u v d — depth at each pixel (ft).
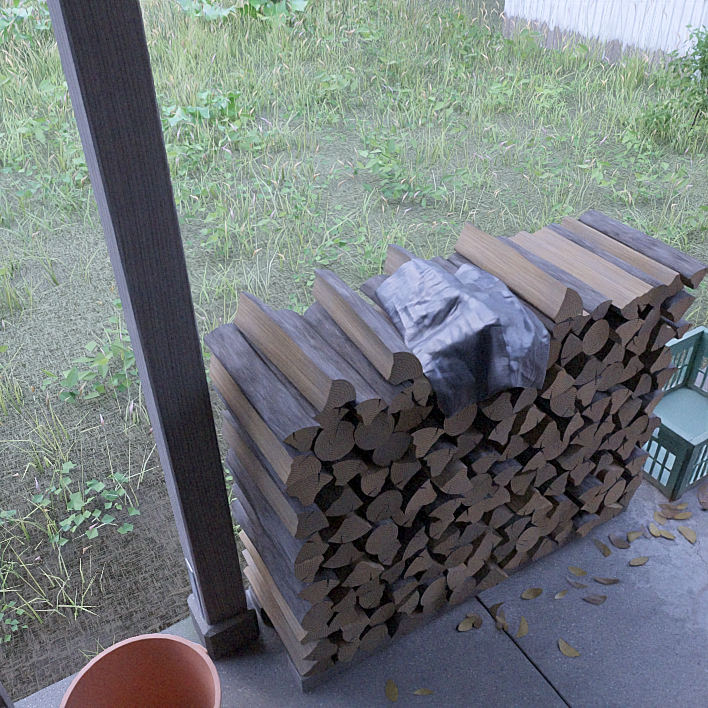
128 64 2.861
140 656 4.478
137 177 3.112
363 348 3.894
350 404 3.648
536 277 4.272
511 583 5.648
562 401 4.609
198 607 5.066
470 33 19.176
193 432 4.010
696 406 7.248
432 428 4.037
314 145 14.028
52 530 5.639
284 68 18.600
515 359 3.790
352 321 3.992
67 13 2.663
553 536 5.593
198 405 3.930
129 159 3.055
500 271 4.508
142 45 2.852
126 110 2.947
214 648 5.054
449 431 4.213
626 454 5.567
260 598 5.271
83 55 2.762
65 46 2.806
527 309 4.036
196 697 4.611
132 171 3.088
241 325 4.126
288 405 3.636
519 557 5.517
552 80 16.636
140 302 3.427
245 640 5.198
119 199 3.121
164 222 3.283
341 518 4.099
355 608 4.810
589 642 5.234
